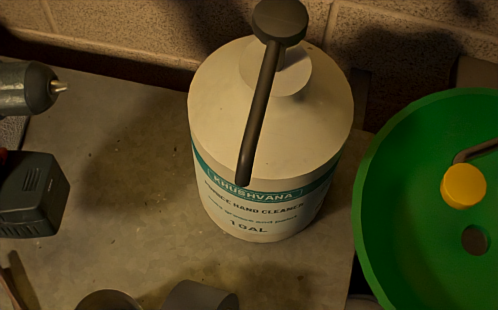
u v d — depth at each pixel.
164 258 0.714
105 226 0.727
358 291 1.568
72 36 0.932
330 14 0.754
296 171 0.541
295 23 0.446
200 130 0.552
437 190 0.668
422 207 0.660
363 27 0.759
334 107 0.551
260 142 0.531
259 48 0.520
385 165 0.634
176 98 0.797
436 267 0.635
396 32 0.752
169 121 0.784
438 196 0.667
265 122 0.525
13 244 0.715
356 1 0.716
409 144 0.651
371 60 0.818
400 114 0.637
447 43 0.745
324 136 0.543
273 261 0.716
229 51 0.574
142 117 0.785
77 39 0.941
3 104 0.460
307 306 0.696
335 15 0.753
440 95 0.648
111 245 0.718
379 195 0.628
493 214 0.664
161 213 0.736
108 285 0.699
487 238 0.666
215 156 0.546
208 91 0.554
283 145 0.532
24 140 0.769
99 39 0.923
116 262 0.710
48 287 0.696
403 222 0.650
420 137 0.656
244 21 0.804
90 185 0.747
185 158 0.764
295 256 0.719
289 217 0.645
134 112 0.788
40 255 0.711
